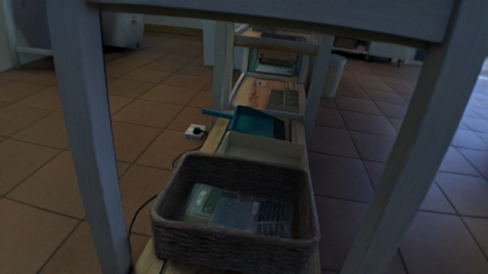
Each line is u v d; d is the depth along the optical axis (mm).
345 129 1606
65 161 1064
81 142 348
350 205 997
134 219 834
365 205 1003
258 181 711
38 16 2269
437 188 1135
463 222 947
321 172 1176
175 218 617
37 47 2331
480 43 228
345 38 3809
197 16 300
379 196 343
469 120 1988
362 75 2903
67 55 297
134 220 835
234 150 918
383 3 240
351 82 2587
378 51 3530
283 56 3395
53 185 930
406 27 245
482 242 851
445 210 1003
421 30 244
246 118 1164
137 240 771
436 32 242
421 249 822
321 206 980
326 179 1133
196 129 1314
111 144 387
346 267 411
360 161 1288
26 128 1258
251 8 260
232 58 1212
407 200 311
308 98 1235
